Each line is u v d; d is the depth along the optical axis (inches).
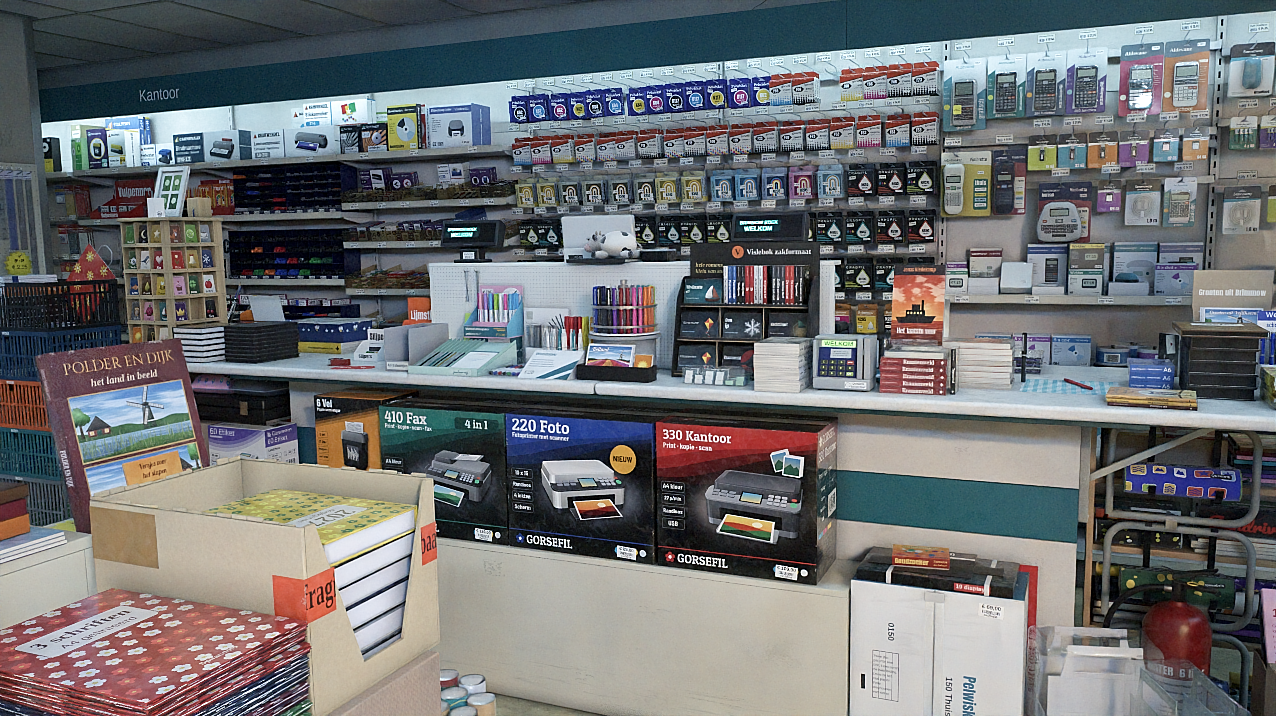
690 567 113.63
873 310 173.12
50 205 268.00
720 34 170.67
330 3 199.13
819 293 116.71
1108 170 153.44
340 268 220.33
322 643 43.55
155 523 45.70
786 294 114.97
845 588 106.99
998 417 97.45
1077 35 163.28
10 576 48.26
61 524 61.31
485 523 124.51
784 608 109.06
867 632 106.29
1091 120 163.90
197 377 153.82
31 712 37.48
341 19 213.60
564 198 194.71
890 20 159.12
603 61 180.04
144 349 58.76
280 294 227.69
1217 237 158.55
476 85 210.28
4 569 47.98
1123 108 154.89
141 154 242.75
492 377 120.88
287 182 221.03
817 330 116.45
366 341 142.95
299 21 214.87
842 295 172.38
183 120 245.02
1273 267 155.94
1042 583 108.06
